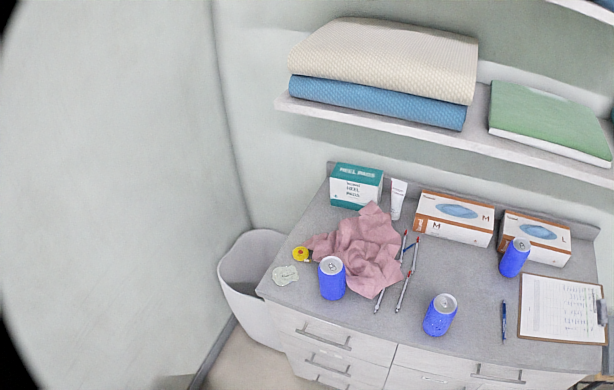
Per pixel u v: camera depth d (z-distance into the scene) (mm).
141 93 842
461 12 805
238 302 1335
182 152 1091
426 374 961
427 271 968
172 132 1019
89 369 705
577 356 723
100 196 766
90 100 666
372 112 727
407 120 729
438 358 863
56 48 509
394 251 961
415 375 990
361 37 737
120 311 875
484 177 1086
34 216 537
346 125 1143
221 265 1383
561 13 703
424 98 677
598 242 1068
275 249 1623
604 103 791
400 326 835
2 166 423
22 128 469
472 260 997
